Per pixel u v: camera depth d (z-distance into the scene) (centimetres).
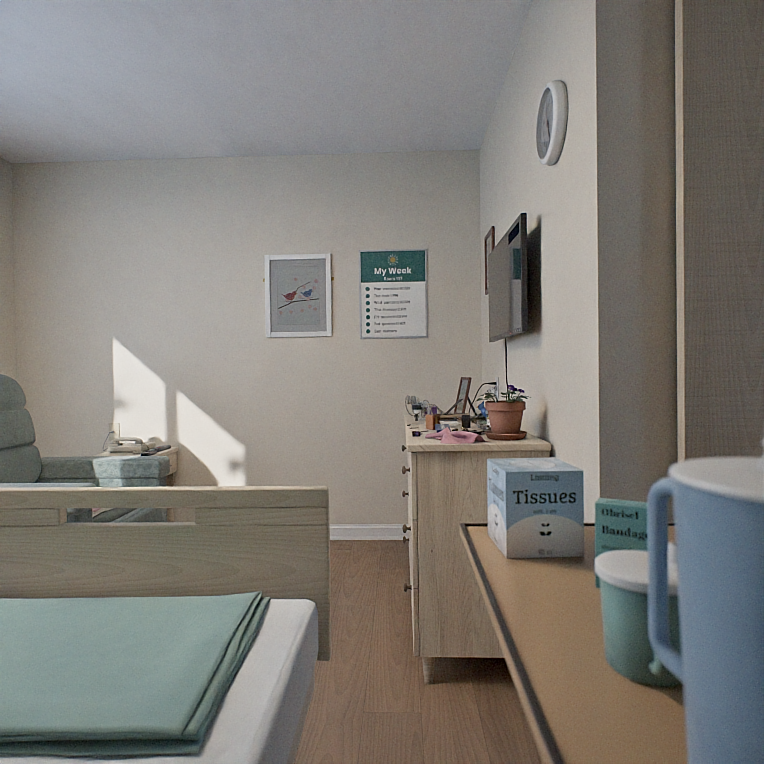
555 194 175.5
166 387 347.0
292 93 266.6
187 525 125.4
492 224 294.3
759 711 26.4
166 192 345.2
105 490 125.9
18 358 350.5
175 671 85.9
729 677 27.6
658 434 139.0
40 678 86.0
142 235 346.2
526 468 79.1
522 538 77.2
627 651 46.6
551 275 181.3
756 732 26.6
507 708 170.1
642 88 137.9
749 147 131.4
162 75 248.9
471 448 179.5
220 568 125.1
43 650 94.8
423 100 275.3
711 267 132.1
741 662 27.0
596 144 138.7
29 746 71.6
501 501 79.3
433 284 339.6
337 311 342.1
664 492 38.0
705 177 131.9
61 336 349.2
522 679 46.4
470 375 339.5
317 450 343.9
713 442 132.7
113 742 72.2
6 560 127.0
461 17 210.9
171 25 213.3
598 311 139.1
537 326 200.7
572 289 159.5
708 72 131.5
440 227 338.9
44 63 238.0
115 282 347.3
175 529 125.3
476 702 173.4
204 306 345.3
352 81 256.3
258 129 305.5
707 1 131.3
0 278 338.0
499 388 279.9
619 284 138.8
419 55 235.9
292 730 91.5
